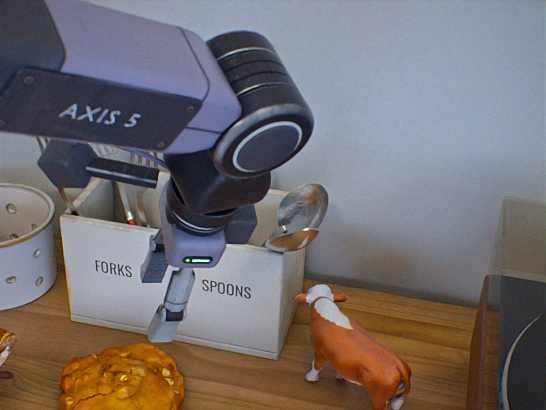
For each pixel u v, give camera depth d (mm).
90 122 365
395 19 722
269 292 717
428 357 766
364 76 755
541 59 709
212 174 454
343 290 848
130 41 368
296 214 696
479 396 589
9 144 888
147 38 379
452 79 737
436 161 780
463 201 794
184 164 468
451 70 733
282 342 765
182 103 382
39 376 725
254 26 756
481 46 716
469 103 744
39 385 716
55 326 783
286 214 698
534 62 712
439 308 829
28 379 722
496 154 762
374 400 665
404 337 788
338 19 734
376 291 870
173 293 547
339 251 856
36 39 325
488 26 706
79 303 776
